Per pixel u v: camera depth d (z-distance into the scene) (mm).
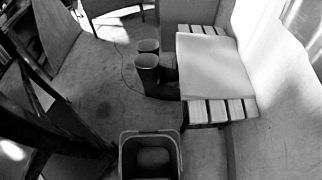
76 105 951
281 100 335
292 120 273
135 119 902
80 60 1219
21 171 133
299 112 246
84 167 550
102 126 870
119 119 900
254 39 472
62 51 1191
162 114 921
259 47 446
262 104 449
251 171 451
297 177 185
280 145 311
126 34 1405
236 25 609
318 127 161
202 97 491
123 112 928
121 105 956
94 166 560
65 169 526
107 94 1004
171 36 1076
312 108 193
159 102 968
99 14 1159
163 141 685
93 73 1119
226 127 806
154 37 1357
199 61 594
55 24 976
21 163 144
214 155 764
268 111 407
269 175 324
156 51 752
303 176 163
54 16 923
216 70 568
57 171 509
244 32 545
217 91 508
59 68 1165
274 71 370
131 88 1031
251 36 492
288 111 297
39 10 677
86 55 1254
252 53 505
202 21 928
